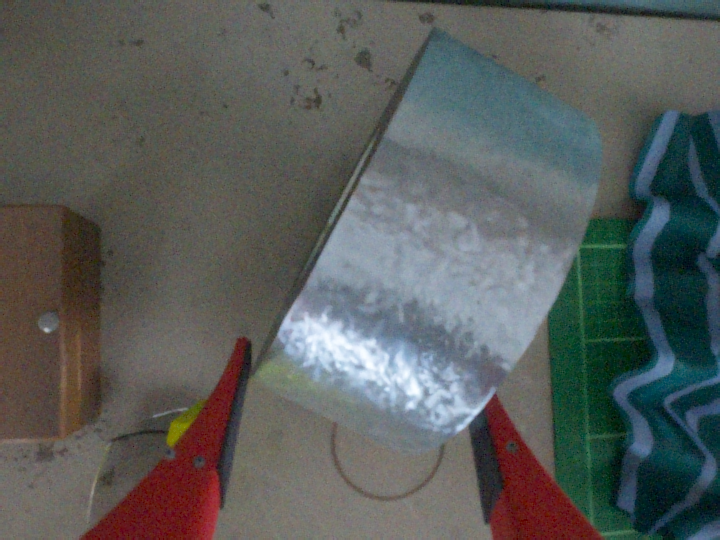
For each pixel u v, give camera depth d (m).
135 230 0.278
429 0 0.322
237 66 0.293
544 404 0.304
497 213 0.156
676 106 0.332
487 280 0.155
